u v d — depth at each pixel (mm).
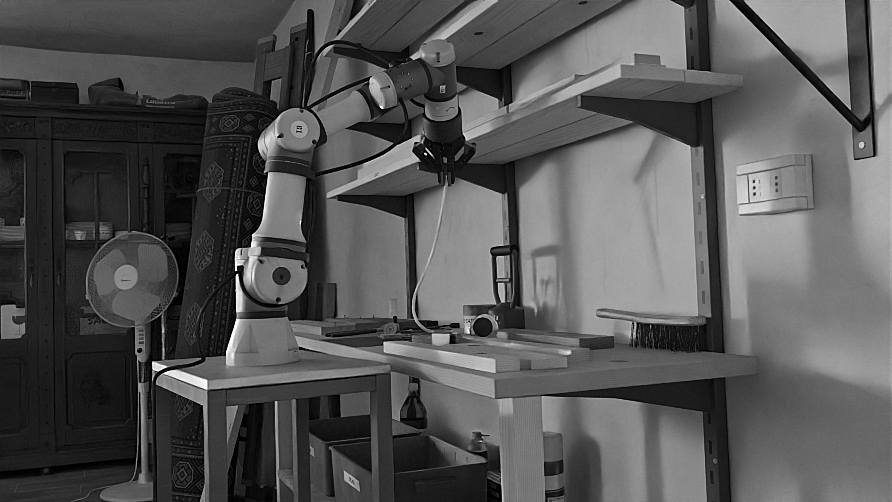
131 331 4634
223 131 3713
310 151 1381
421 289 2664
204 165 3750
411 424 2478
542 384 1117
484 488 1906
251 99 3722
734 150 1346
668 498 1514
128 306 3879
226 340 3541
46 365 4445
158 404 1548
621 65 1195
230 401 1235
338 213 3574
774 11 1264
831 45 1166
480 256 2248
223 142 3701
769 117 1275
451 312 2439
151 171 4710
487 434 2221
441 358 1326
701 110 1382
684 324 1360
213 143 3730
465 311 2015
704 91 1305
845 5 1137
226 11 4414
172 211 5157
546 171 1912
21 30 4581
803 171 1192
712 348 1364
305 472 1688
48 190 4496
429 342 1607
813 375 1201
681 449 1479
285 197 1353
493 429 2187
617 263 1654
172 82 5217
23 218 4739
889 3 1080
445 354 1312
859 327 1128
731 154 1353
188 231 4960
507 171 2043
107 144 4637
